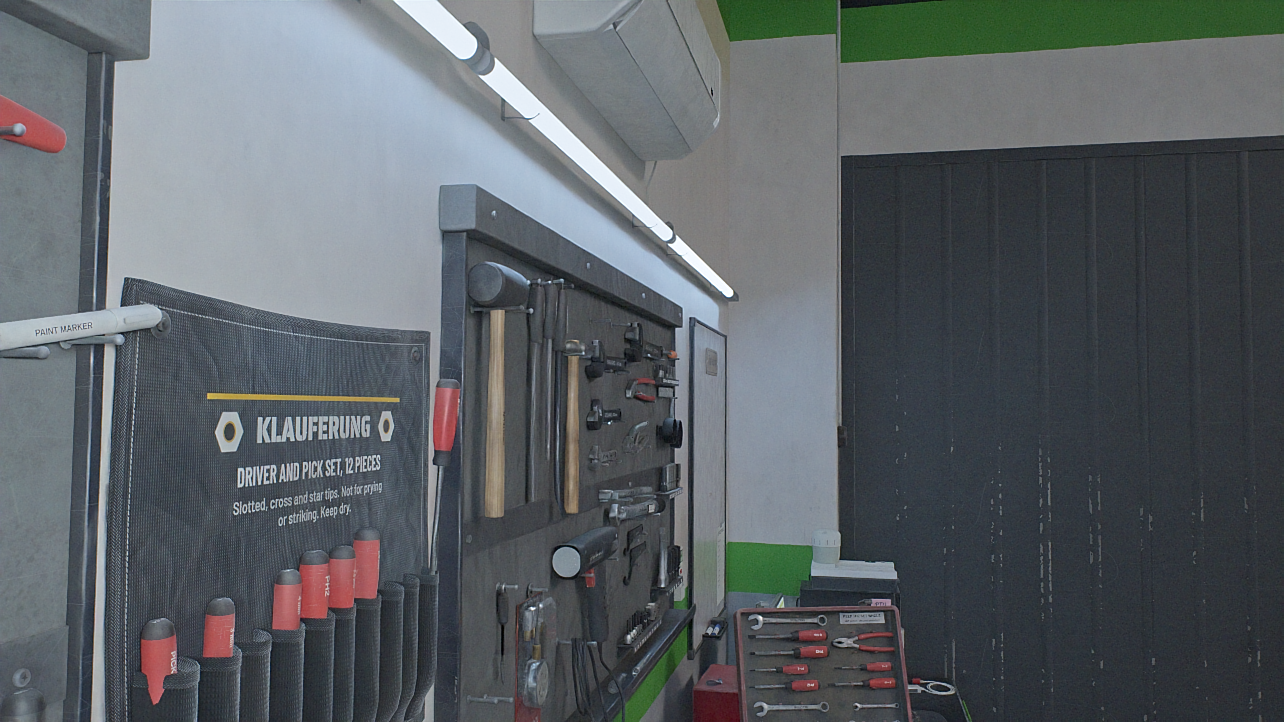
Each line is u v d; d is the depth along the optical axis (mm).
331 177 1013
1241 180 4172
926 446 4396
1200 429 4157
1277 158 4149
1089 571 4223
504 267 1316
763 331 4212
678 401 3016
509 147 1539
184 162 791
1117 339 4247
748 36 4293
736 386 4224
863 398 4467
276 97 917
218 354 819
